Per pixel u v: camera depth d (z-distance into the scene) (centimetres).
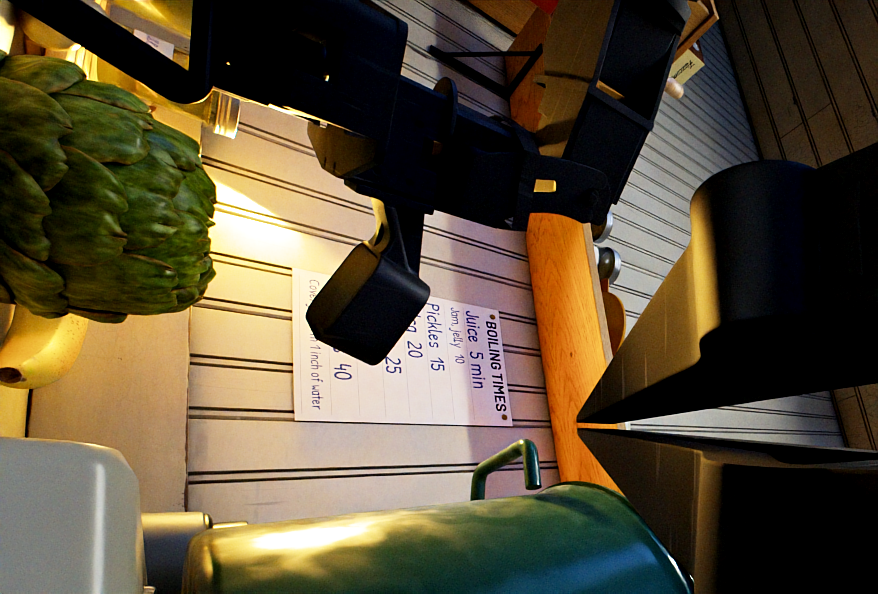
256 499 47.7
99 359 40.0
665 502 7.6
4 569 9.5
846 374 9.0
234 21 12.3
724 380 9.9
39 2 9.6
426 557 23.0
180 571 31.4
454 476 65.7
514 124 21.8
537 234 85.6
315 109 12.2
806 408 162.0
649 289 114.4
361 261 20.2
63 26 10.0
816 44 186.6
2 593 9.4
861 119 175.0
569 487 38.1
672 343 7.5
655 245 121.7
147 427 41.4
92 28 10.2
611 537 31.3
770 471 5.2
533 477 34.4
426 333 68.0
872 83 172.4
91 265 20.5
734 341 6.0
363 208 65.6
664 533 7.6
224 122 45.1
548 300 82.6
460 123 19.4
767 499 5.2
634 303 108.5
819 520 5.4
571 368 77.9
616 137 23.5
